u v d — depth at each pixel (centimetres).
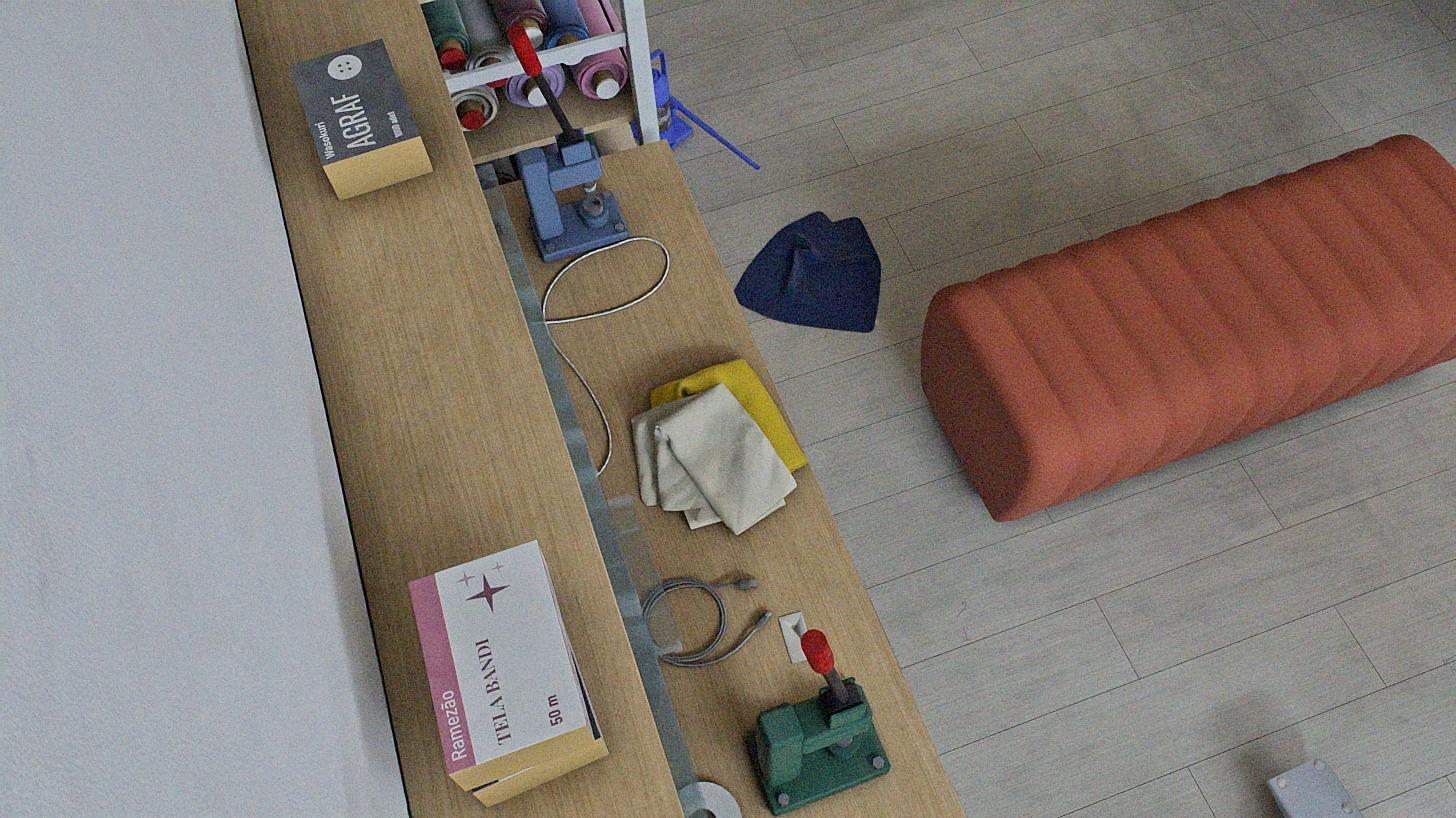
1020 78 343.5
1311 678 254.6
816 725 144.4
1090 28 352.7
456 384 112.6
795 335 301.1
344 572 97.8
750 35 355.0
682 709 166.2
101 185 68.0
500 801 93.1
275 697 69.3
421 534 104.9
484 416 110.7
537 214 198.5
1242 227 258.0
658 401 189.8
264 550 76.7
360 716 87.9
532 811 93.0
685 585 174.9
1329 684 253.9
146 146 80.2
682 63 349.9
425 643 88.6
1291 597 263.7
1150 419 238.3
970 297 251.2
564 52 203.0
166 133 86.8
